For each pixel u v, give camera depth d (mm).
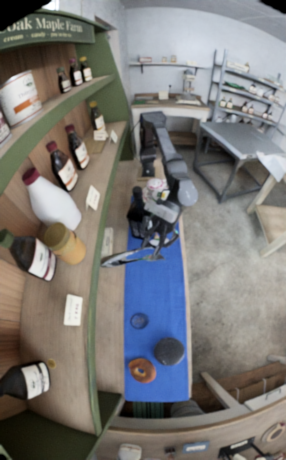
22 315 288
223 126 1510
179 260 663
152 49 1084
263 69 1057
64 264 352
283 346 1146
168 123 2327
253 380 875
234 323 1319
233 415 397
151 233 505
